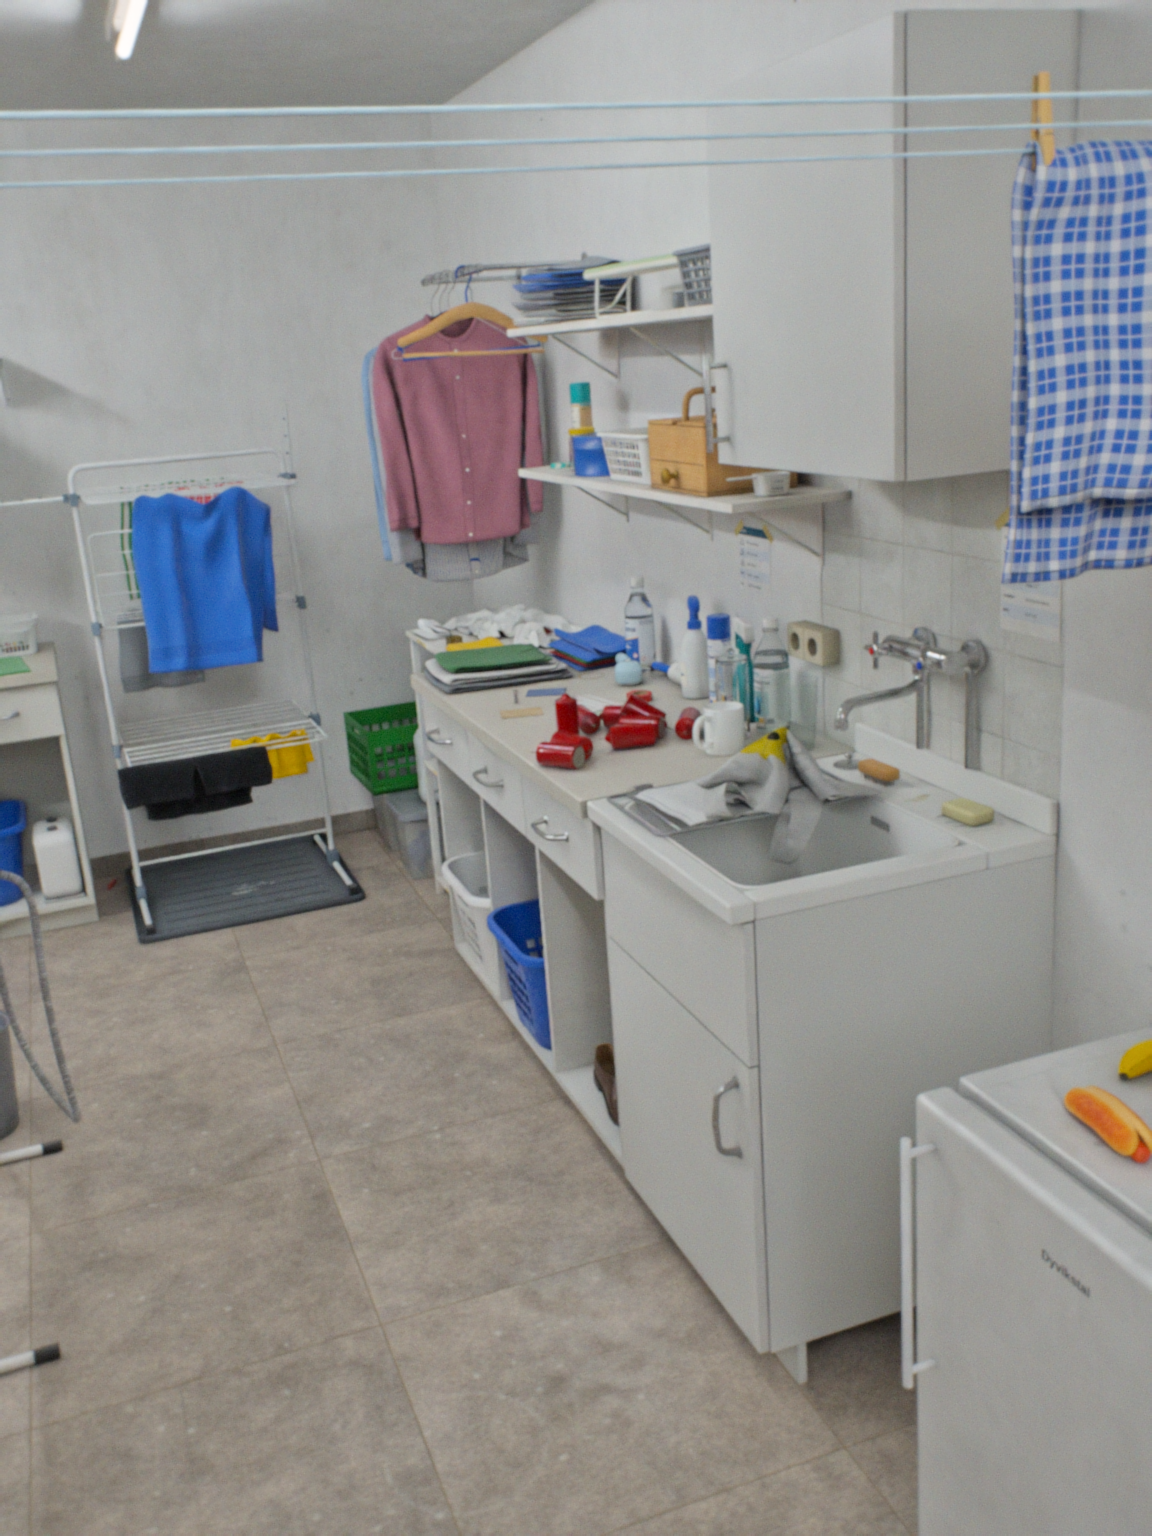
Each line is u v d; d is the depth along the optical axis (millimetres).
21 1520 2255
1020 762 2378
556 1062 3299
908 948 2268
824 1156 2312
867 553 2719
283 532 5065
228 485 4473
